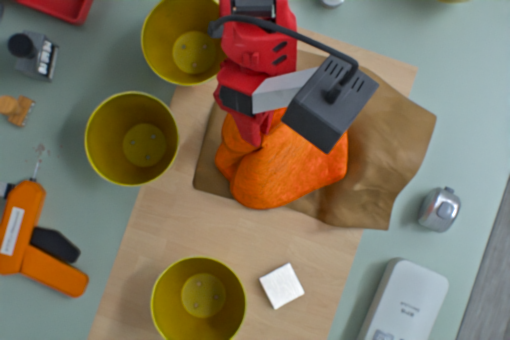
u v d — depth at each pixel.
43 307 0.790
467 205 0.796
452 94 0.802
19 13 0.806
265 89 0.561
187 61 0.798
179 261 0.720
